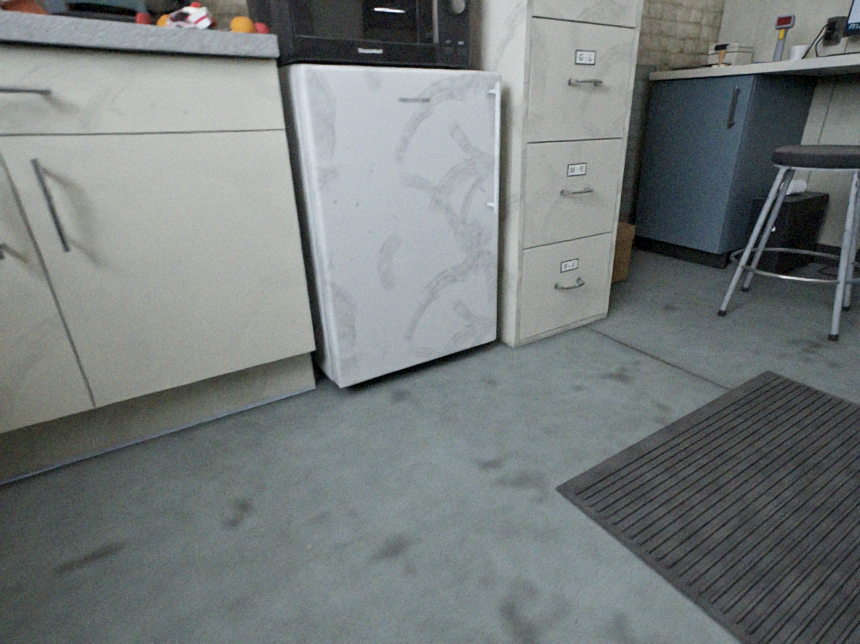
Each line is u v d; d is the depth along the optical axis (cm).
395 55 125.4
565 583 84.4
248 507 101.6
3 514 101.3
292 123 118.0
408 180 127.5
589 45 144.0
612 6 144.1
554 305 172.4
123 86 93.9
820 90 238.5
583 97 149.1
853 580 84.2
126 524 97.9
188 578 86.3
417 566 88.0
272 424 128.6
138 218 101.9
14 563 90.3
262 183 113.1
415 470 111.6
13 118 87.4
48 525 98.2
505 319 168.2
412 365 148.1
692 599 81.0
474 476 109.6
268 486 107.3
